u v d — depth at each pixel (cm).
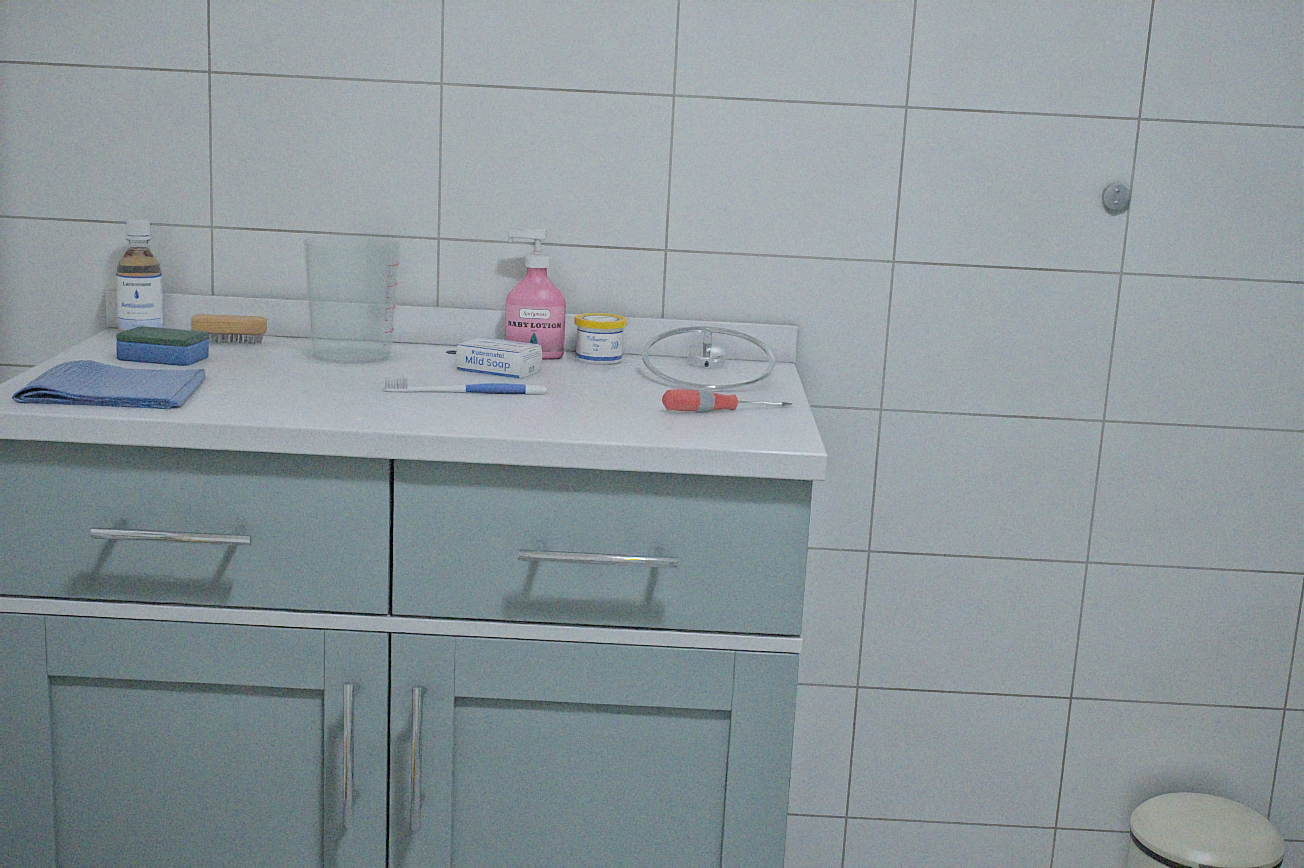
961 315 220.0
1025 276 218.7
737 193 216.6
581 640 180.9
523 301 212.5
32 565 179.8
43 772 185.6
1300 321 219.5
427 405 186.1
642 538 178.0
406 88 214.1
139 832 188.1
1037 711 233.4
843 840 238.6
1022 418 223.3
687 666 181.4
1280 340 220.2
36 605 180.9
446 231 218.4
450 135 215.4
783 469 173.8
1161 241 217.3
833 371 222.1
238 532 176.1
